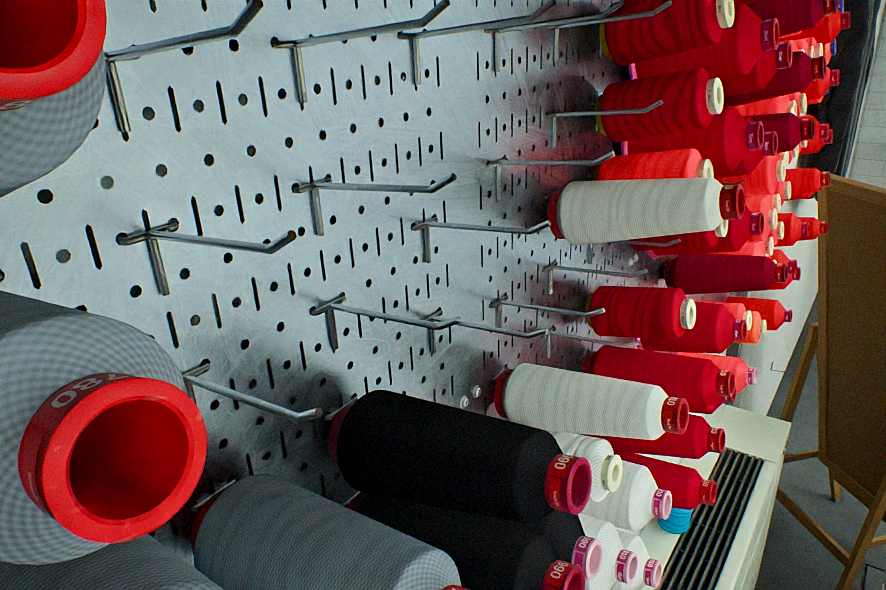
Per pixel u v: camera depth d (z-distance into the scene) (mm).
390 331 448
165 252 294
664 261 988
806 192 1189
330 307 387
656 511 656
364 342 427
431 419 362
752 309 1410
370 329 429
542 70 550
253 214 331
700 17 548
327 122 360
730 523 1461
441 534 383
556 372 560
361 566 260
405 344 466
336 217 381
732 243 794
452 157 467
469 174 490
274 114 328
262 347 354
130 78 265
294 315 369
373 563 259
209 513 315
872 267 1807
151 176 281
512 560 354
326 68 351
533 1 515
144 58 268
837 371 2116
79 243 261
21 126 97
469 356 548
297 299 369
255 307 344
